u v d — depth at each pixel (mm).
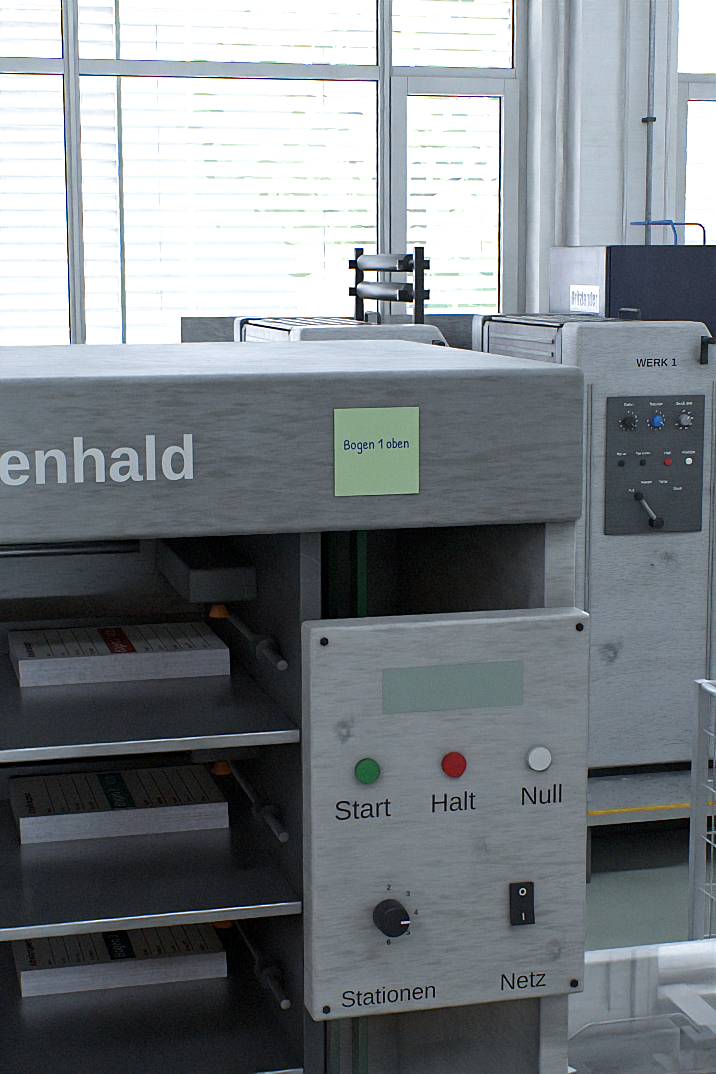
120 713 1719
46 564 2120
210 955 1917
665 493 5675
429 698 1640
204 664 1870
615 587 5688
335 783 1630
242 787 1861
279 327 5679
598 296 6958
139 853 1818
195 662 1868
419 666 1634
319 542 1636
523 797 1677
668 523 5692
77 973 1884
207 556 1867
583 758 1687
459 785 1660
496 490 1649
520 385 1641
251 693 1796
